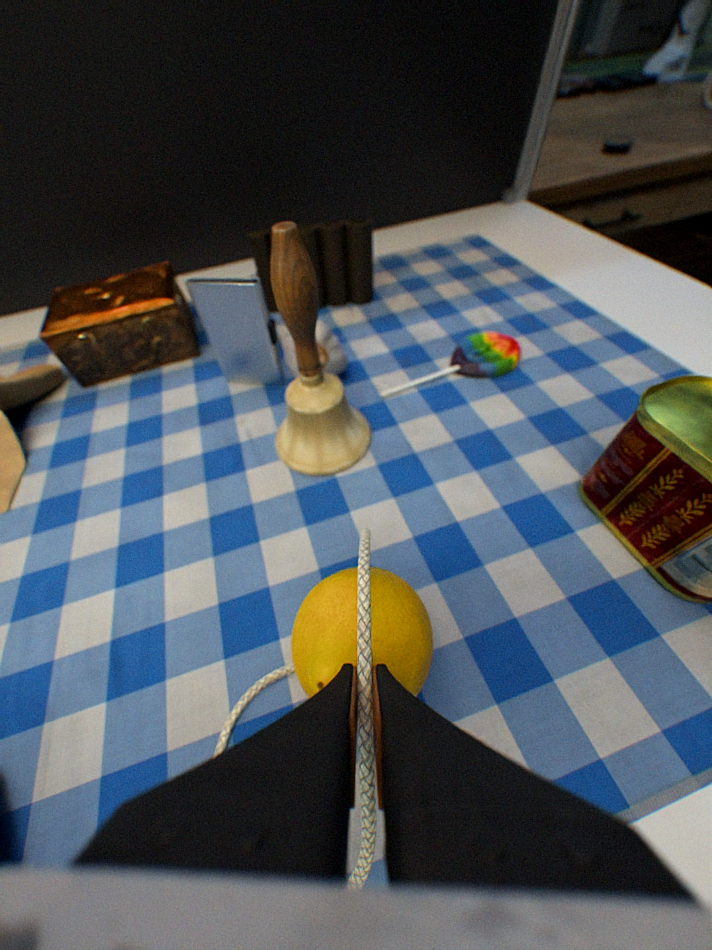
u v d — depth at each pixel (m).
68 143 0.401
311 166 0.484
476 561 0.229
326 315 0.426
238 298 0.285
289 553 0.244
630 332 0.356
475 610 0.211
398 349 0.373
